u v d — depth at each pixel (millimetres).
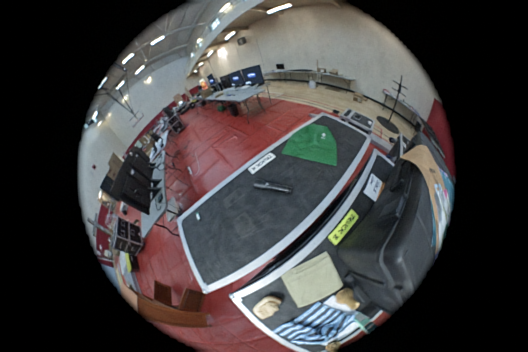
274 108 3008
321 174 489
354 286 179
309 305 198
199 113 5102
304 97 3197
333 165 500
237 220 455
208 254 381
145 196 797
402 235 66
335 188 434
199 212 514
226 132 2784
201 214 505
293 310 197
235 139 2473
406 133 1437
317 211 403
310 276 271
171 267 1046
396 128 1620
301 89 3802
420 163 93
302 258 324
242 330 408
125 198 487
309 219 394
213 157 2295
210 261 361
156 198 998
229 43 4612
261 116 2855
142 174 910
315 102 2850
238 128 2744
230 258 363
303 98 3152
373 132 1733
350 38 1126
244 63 5989
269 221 427
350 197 401
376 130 1747
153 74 6765
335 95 3066
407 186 126
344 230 339
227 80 3344
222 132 2847
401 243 59
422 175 80
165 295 526
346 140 569
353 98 2654
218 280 306
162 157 1609
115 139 6060
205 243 414
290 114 2621
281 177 529
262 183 483
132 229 1145
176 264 1089
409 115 1421
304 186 477
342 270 252
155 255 1172
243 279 946
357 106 2449
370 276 109
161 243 1336
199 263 357
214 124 3366
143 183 863
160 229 1526
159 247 1284
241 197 515
